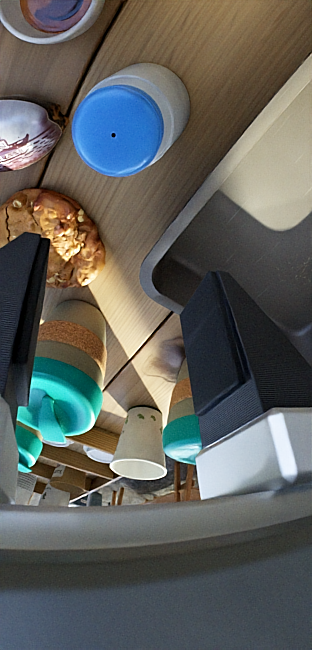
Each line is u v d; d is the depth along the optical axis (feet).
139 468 1.467
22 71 0.569
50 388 0.811
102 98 0.338
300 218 0.768
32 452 1.138
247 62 0.536
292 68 0.529
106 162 0.397
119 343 1.197
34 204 0.731
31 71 0.570
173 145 0.685
